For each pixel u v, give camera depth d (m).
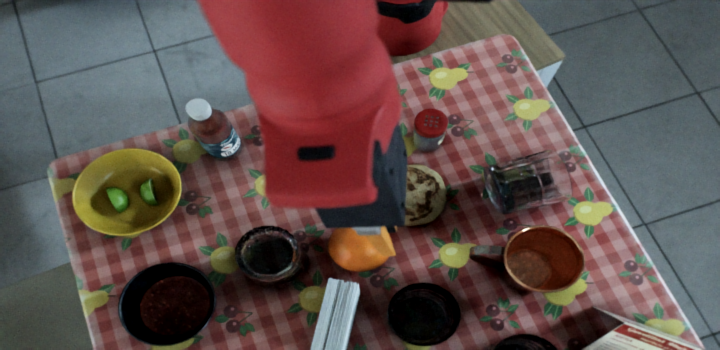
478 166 0.913
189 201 0.901
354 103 0.377
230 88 1.807
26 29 1.890
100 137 1.757
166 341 0.791
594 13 1.877
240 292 0.852
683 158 1.704
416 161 0.917
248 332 0.833
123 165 0.909
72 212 0.898
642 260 0.859
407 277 0.856
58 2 1.924
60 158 0.929
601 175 1.691
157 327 0.820
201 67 1.833
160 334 0.816
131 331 0.787
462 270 0.858
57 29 1.889
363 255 0.798
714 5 1.880
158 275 0.833
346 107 0.377
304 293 0.850
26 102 1.801
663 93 1.776
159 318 0.824
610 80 1.794
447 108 0.948
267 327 0.835
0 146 1.752
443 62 0.977
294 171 0.386
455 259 0.864
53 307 1.153
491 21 1.111
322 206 0.388
